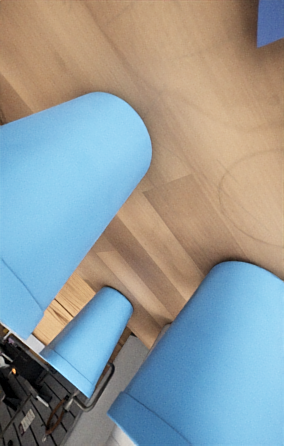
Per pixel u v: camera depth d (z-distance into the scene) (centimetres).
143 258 22.5
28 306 8.5
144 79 11.4
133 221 19.4
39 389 345.9
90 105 11.3
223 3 8.4
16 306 7.9
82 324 28.3
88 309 29.8
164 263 21.0
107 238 23.9
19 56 14.8
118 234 22.2
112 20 10.6
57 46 12.9
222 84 9.8
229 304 12.9
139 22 10.0
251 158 11.0
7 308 7.6
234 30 8.6
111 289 31.5
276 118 9.5
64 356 25.9
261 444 9.8
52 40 12.8
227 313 12.5
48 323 82.7
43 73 14.6
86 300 91.4
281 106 9.2
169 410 10.1
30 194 7.9
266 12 7.6
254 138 10.4
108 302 30.2
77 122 10.3
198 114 11.0
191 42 9.4
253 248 14.4
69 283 88.6
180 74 10.4
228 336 11.6
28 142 9.0
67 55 12.8
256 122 10.0
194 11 8.9
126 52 11.0
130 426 10.4
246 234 14.0
